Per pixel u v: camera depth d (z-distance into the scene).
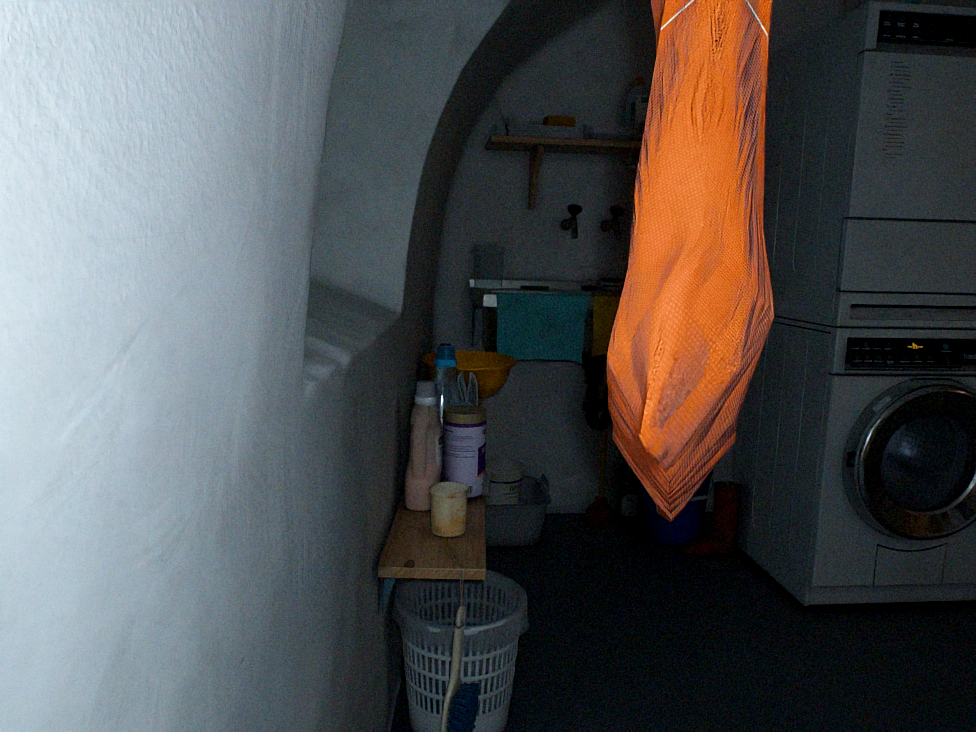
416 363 2.105
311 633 0.838
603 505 2.868
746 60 0.354
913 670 1.888
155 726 0.431
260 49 0.477
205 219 0.438
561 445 2.931
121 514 0.373
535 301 2.369
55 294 0.292
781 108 2.338
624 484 2.901
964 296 2.046
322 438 0.866
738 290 0.354
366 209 1.662
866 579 2.151
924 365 2.031
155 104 0.356
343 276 1.662
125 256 0.348
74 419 0.318
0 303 0.259
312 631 0.842
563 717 1.660
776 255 2.361
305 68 0.587
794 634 2.055
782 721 1.665
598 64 2.717
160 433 0.409
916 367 2.032
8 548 0.281
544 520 2.888
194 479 0.467
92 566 0.348
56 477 0.309
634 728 1.628
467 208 2.748
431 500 1.490
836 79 2.037
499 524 2.591
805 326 2.185
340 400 0.955
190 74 0.388
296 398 0.720
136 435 0.380
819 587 2.177
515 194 2.760
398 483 1.708
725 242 0.348
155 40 0.344
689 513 2.648
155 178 0.368
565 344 2.400
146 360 0.383
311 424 0.798
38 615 0.306
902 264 2.012
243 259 0.515
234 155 0.467
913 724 1.666
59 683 0.327
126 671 0.391
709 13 0.347
